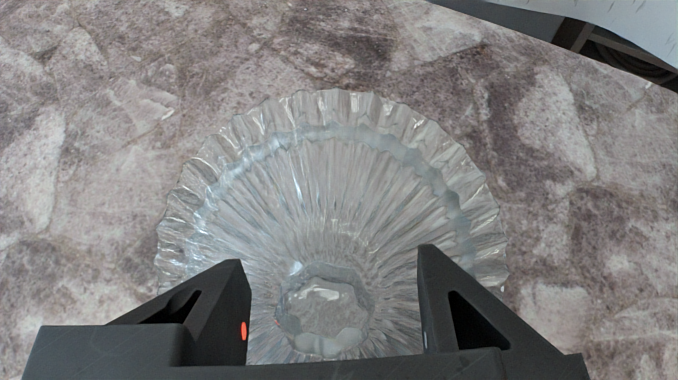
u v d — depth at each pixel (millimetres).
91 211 219
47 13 270
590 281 214
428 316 120
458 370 79
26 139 234
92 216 218
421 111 249
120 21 268
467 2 481
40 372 84
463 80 258
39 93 246
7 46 259
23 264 207
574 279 214
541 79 261
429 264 129
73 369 84
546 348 106
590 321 206
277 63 258
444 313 117
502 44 270
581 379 100
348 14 275
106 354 86
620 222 227
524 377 102
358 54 263
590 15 277
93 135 236
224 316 116
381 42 267
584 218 227
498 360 80
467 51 267
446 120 247
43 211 218
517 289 211
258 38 265
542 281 213
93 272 207
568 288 212
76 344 88
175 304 115
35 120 239
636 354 200
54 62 255
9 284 203
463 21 276
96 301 202
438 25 274
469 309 120
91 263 209
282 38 265
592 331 204
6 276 204
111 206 221
